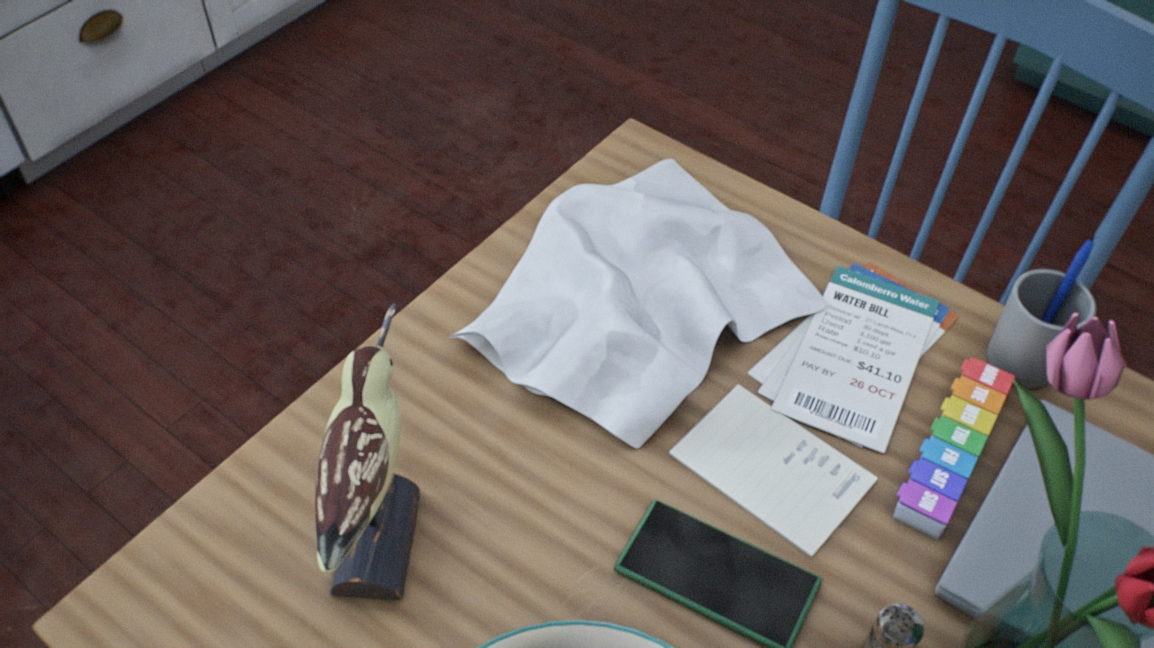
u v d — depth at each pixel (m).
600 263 1.023
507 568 0.882
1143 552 0.518
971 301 1.072
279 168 2.307
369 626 0.848
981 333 1.045
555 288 1.072
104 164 2.314
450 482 0.934
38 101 2.108
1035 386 0.995
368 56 2.563
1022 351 0.968
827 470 0.939
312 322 2.031
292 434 0.965
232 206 2.231
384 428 0.800
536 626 0.758
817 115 2.432
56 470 1.817
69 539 1.733
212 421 1.884
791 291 1.063
